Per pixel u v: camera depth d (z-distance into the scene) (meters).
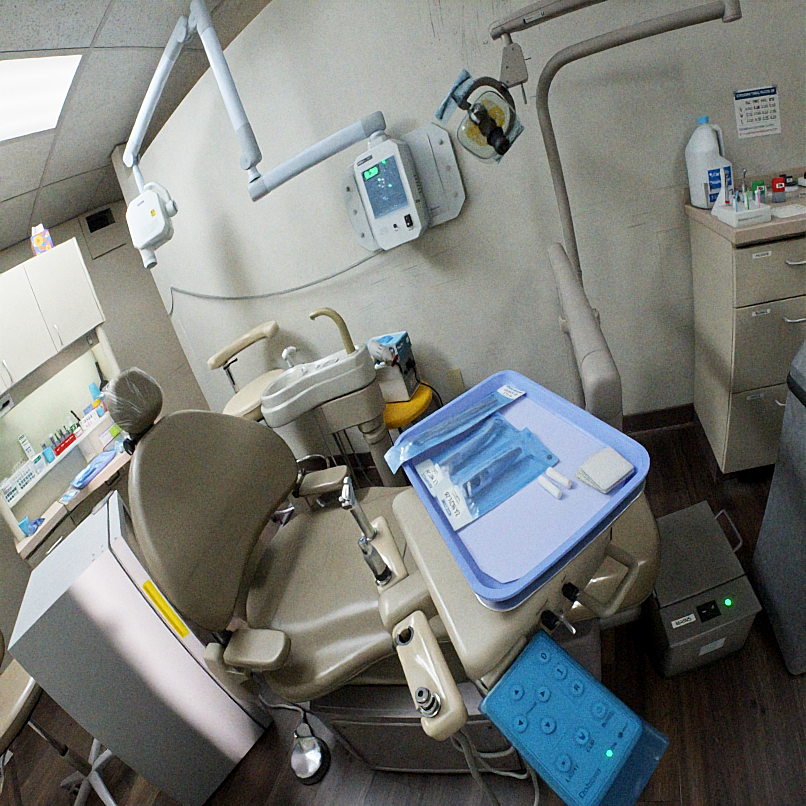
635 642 0.911
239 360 2.342
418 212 1.368
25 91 0.937
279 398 1.458
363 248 1.687
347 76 1.344
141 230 1.508
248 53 1.408
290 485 1.194
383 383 1.740
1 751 0.594
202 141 1.706
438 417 0.629
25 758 1.110
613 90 1.036
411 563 0.836
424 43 1.193
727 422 0.995
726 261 0.843
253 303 2.079
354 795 0.871
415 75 1.263
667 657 0.748
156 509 0.807
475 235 1.481
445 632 0.708
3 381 1.217
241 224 1.863
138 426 0.869
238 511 0.998
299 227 1.752
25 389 1.352
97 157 1.871
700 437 1.318
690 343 1.305
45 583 0.753
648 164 1.099
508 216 1.397
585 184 1.229
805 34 0.628
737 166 0.946
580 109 1.114
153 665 0.842
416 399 1.709
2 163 1.152
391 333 1.761
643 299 1.321
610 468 0.383
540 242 1.394
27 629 0.585
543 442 0.488
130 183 2.026
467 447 0.523
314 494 1.246
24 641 0.574
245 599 1.073
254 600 0.964
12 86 0.860
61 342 1.505
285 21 1.293
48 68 0.944
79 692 0.666
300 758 0.969
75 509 1.395
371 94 1.352
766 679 0.607
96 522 0.963
